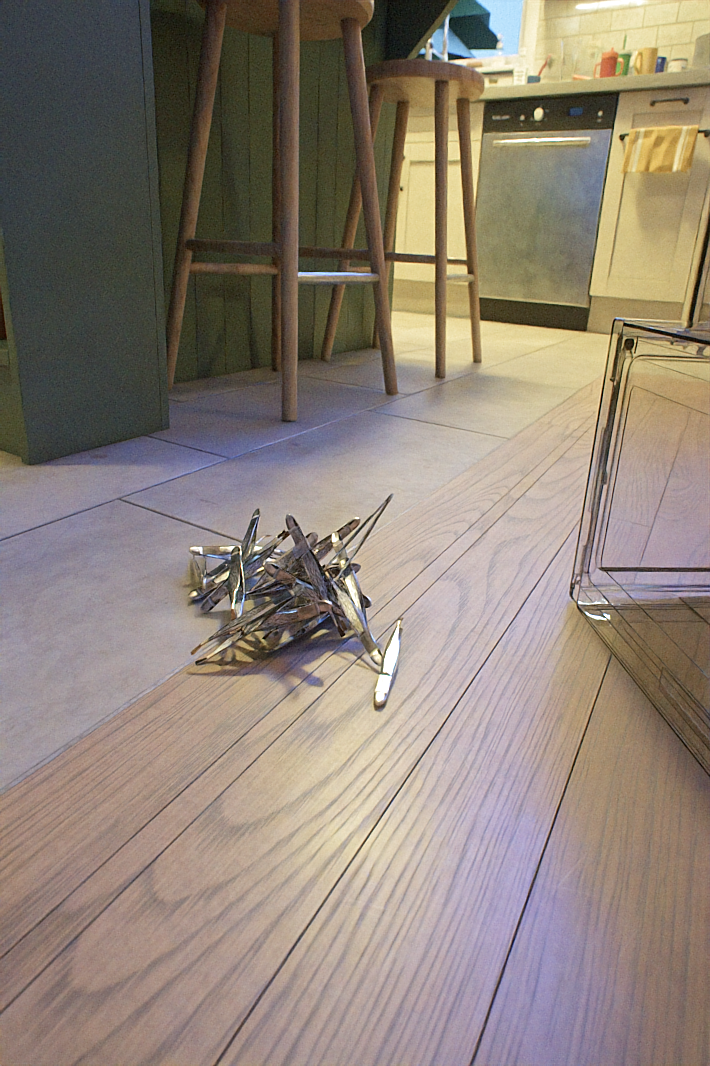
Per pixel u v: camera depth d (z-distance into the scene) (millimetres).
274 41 1247
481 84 1555
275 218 1397
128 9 825
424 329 2698
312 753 381
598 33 3157
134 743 380
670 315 2828
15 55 716
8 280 756
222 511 721
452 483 858
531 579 609
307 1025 247
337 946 276
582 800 359
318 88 1583
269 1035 243
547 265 2982
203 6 1136
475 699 437
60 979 257
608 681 465
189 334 1362
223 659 463
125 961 265
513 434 1124
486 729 410
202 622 507
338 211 1761
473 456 982
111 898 290
